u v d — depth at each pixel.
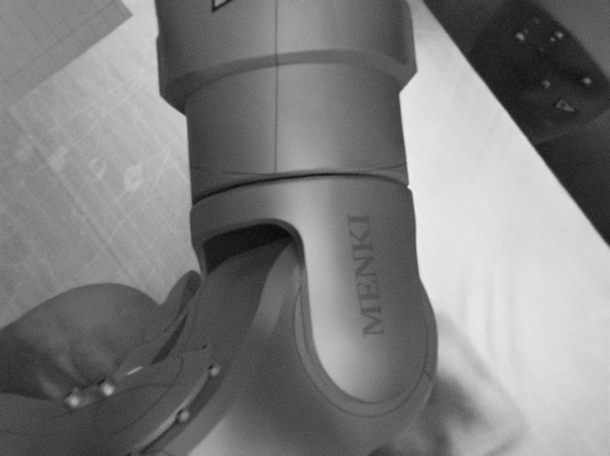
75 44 0.593
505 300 0.589
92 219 0.591
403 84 0.351
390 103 0.337
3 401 0.360
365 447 0.318
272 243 0.337
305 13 0.323
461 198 0.590
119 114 0.592
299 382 0.309
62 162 0.592
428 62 0.592
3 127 0.592
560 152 1.441
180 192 0.591
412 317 0.325
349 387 0.313
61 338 0.520
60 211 0.591
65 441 0.317
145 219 0.591
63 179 0.591
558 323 0.588
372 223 0.321
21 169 0.592
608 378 0.587
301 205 0.317
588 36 0.739
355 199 0.320
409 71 0.347
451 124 0.591
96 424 0.308
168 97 0.347
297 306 0.315
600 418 0.586
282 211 0.317
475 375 0.587
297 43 0.321
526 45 0.780
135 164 0.591
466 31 1.447
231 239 0.367
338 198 0.319
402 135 0.343
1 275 0.590
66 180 0.591
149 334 0.402
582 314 0.588
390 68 0.337
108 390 0.316
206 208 0.330
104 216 0.591
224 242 0.364
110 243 0.590
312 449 0.301
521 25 0.771
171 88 0.339
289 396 0.304
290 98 0.323
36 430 0.344
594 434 0.586
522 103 0.834
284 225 0.318
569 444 0.586
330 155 0.321
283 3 0.323
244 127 0.324
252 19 0.324
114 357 0.517
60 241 0.590
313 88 0.324
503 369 0.587
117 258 0.590
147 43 0.593
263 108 0.323
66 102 0.593
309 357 0.313
